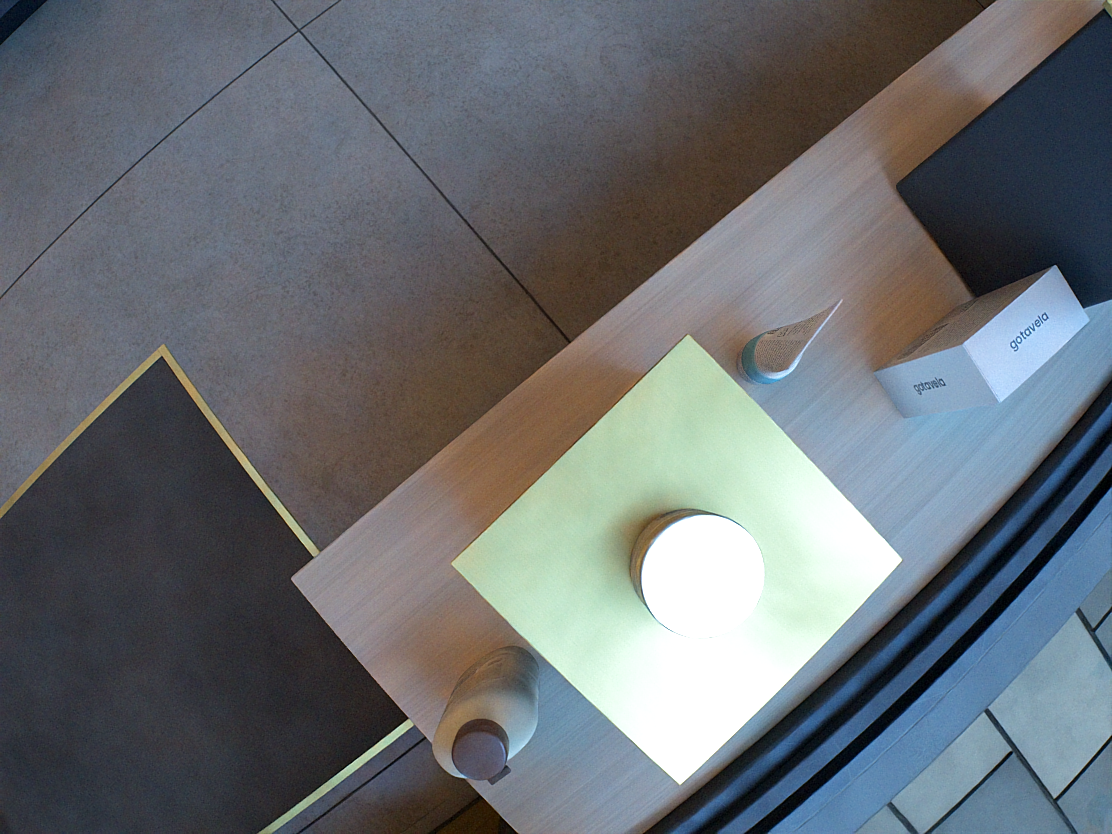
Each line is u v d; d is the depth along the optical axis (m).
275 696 0.983
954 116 0.607
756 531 0.412
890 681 0.530
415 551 0.561
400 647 0.555
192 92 1.049
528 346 1.039
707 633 0.363
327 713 0.985
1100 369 0.596
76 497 0.991
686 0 1.091
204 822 0.961
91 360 1.012
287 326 1.028
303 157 1.047
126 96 1.044
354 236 1.041
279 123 1.050
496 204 1.053
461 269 1.044
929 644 0.533
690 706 0.403
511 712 0.432
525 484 0.568
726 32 1.089
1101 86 0.345
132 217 1.030
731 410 0.417
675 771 0.400
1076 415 0.591
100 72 1.046
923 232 0.597
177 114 1.045
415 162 1.053
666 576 0.365
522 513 0.408
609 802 0.551
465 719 0.431
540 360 1.039
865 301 0.590
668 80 1.079
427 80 1.064
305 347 1.027
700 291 0.585
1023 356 0.447
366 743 0.984
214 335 1.022
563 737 0.554
